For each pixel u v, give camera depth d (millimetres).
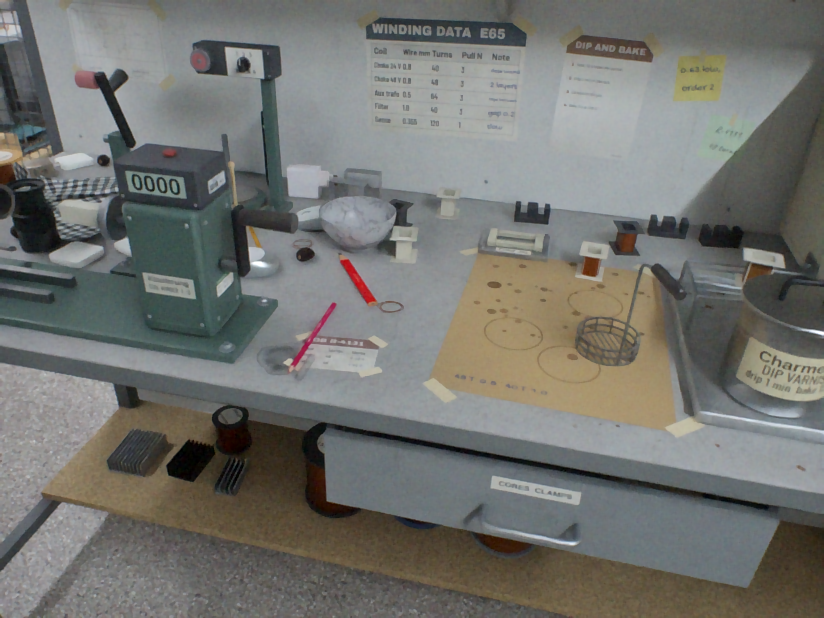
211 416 1798
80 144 1497
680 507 783
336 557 1426
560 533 850
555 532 852
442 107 1266
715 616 1336
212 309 853
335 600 1559
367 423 789
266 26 1265
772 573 1427
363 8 1208
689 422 779
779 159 1178
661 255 1156
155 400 1895
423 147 1317
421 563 1420
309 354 871
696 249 1181
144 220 794
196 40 1311
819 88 1108
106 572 1604
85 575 1595
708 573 827
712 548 804
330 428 868
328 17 1231
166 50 1336
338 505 1504
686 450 740
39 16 1361
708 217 1259
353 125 1327
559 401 805
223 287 874
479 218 1267
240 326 899
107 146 1483
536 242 1142
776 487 701
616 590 1379
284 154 1394
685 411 798
